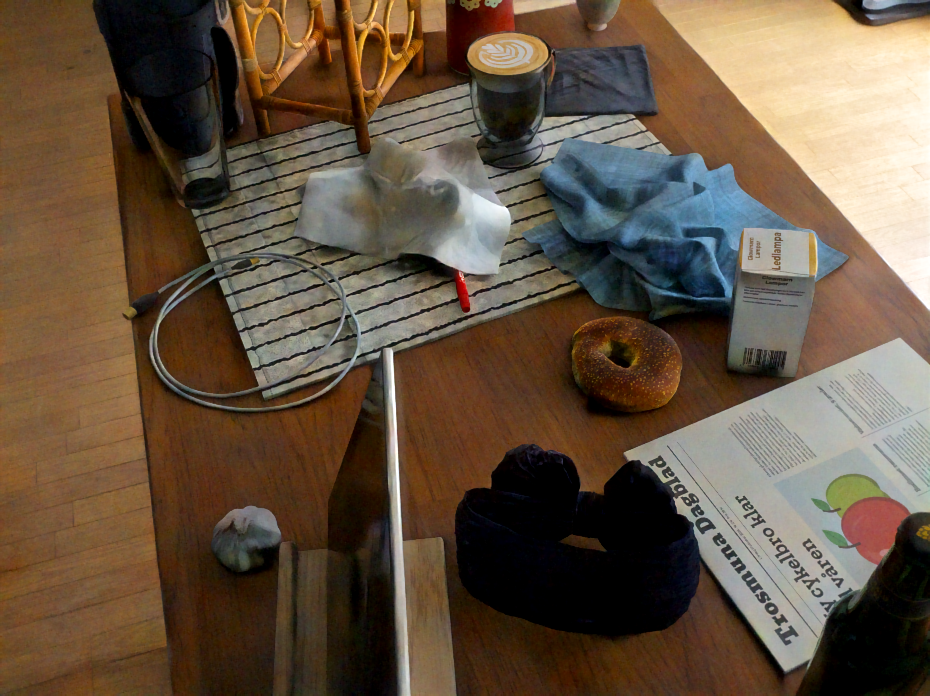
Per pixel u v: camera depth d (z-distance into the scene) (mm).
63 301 2564
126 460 2202
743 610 727
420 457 842
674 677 700
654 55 1254
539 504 725
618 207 1025
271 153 1142
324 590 744
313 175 1009
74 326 2499
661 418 858
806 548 759
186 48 1061
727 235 957
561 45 1281
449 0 1193
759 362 871
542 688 699
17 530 2089
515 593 714
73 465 2200
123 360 2411
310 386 902
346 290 980
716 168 1092
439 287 977
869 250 991
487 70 1020
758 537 768
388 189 997
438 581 744
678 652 713
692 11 3414
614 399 850
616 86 1198
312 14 1217
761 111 2994
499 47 1049
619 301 944
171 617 750
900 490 791
